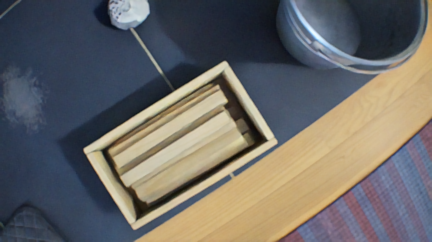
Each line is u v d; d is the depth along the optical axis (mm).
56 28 650
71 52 649
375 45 570
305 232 640
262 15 653
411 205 642
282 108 647
